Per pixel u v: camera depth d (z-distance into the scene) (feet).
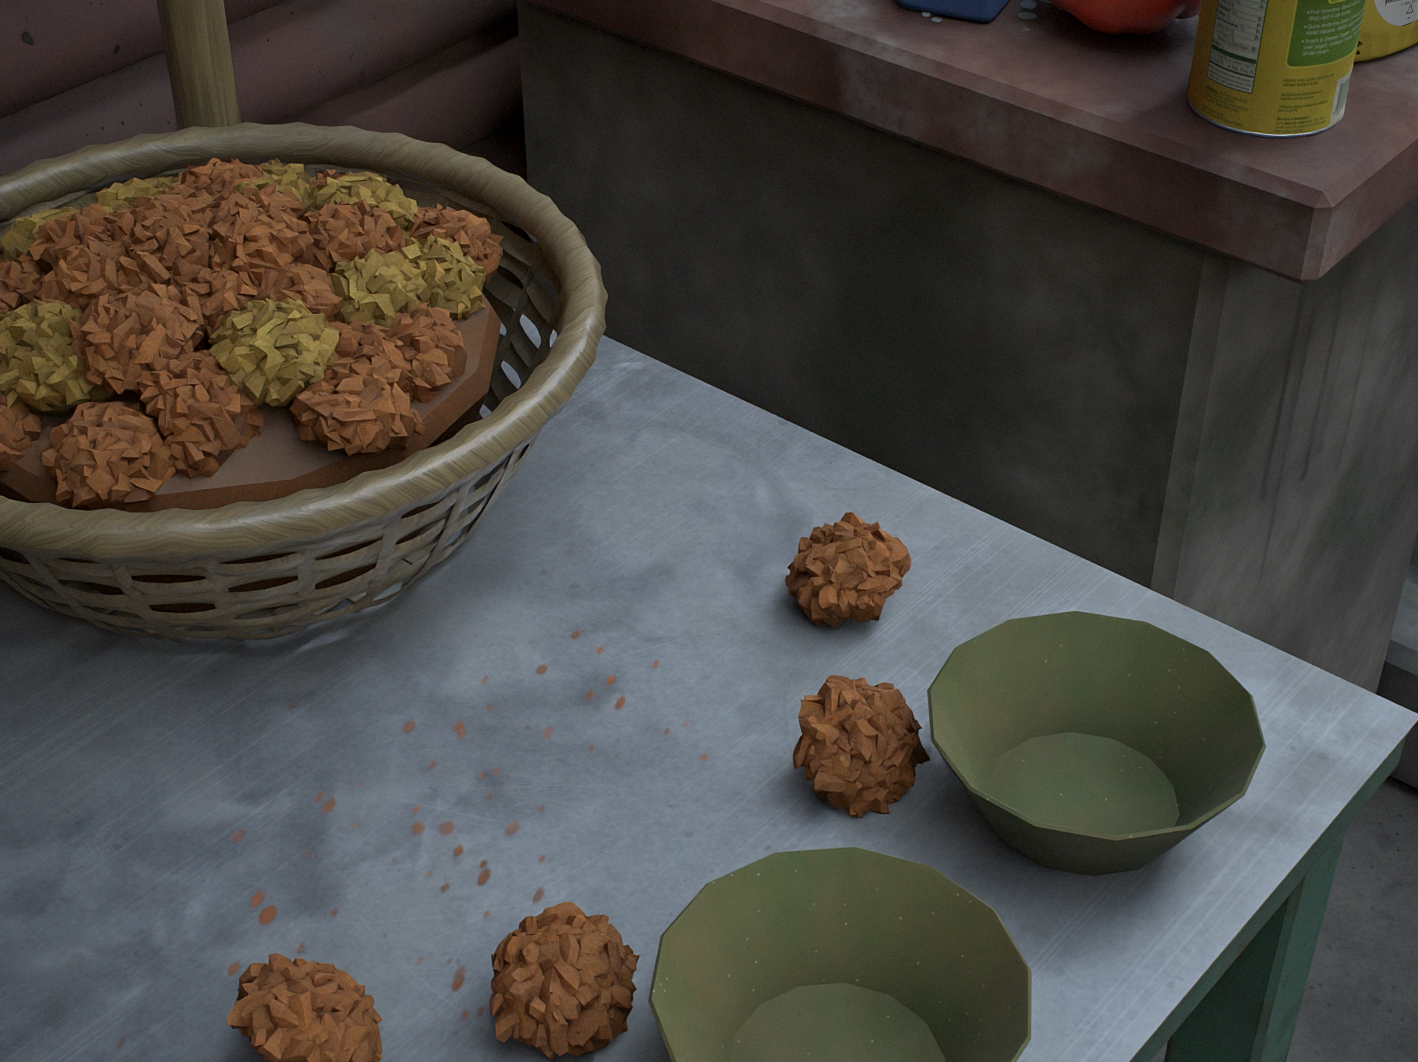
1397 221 4.065
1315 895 2.711
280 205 2.730
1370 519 4.738
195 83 3.432
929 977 2.200
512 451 2.556
